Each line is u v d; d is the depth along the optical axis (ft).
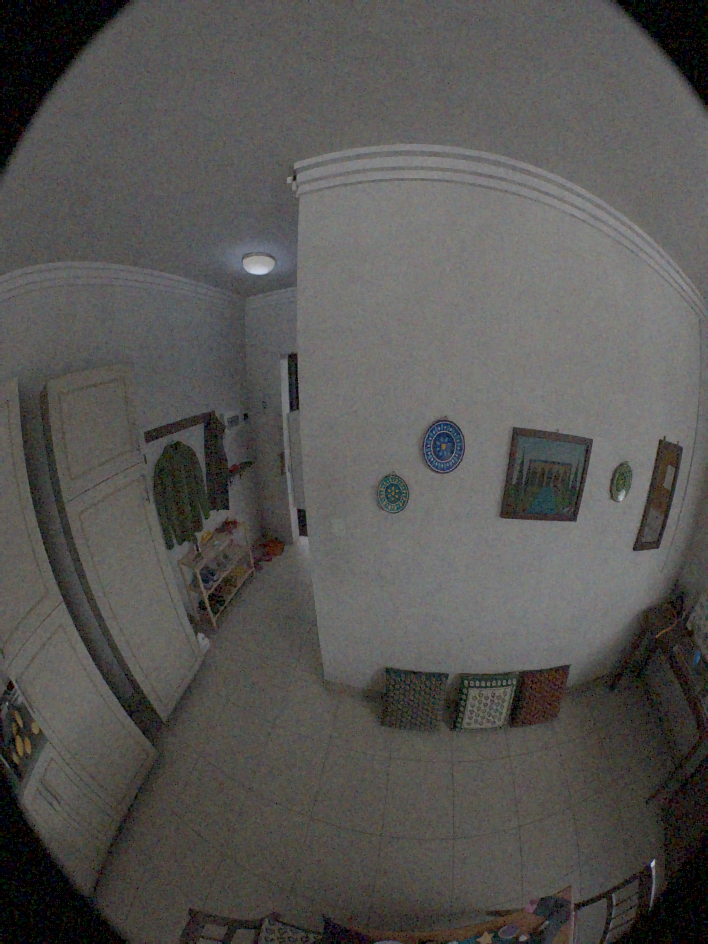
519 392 3.034
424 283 2.893
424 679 4.547
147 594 3.605
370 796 3.339
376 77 1.196
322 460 3.805
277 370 8.873
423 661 4.648
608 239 2.019
